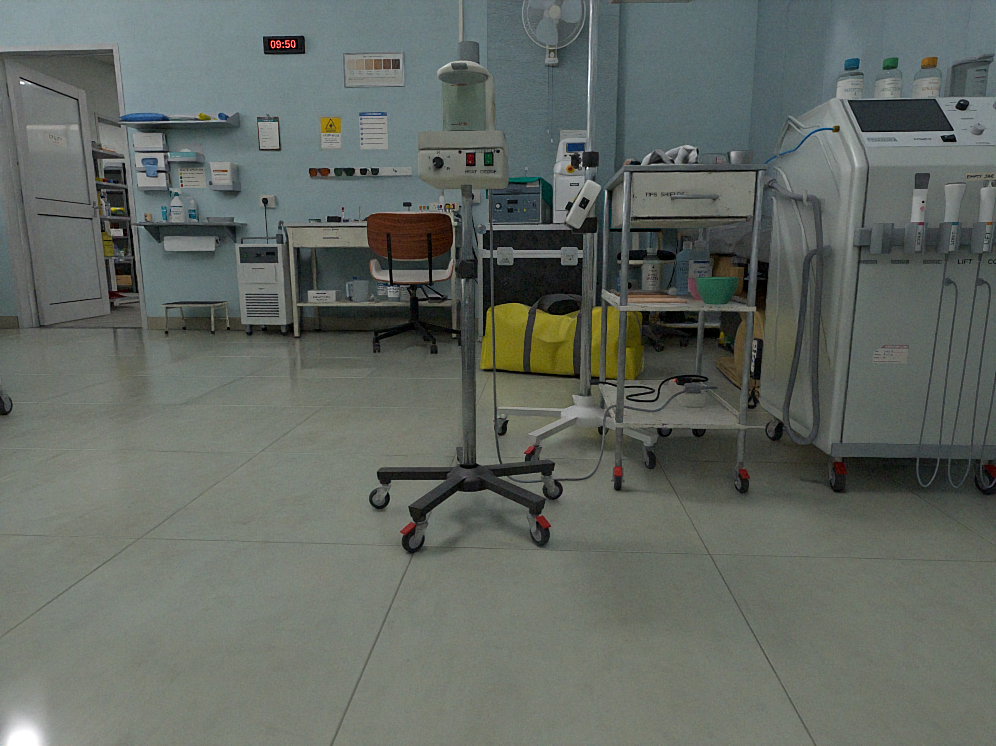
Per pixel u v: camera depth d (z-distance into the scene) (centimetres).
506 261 410.1
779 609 110.3
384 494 152.2
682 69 455.4
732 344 385.7
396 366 345.4
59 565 126.5
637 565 126.0
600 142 454.0
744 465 184.6
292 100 476.7
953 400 154.7
